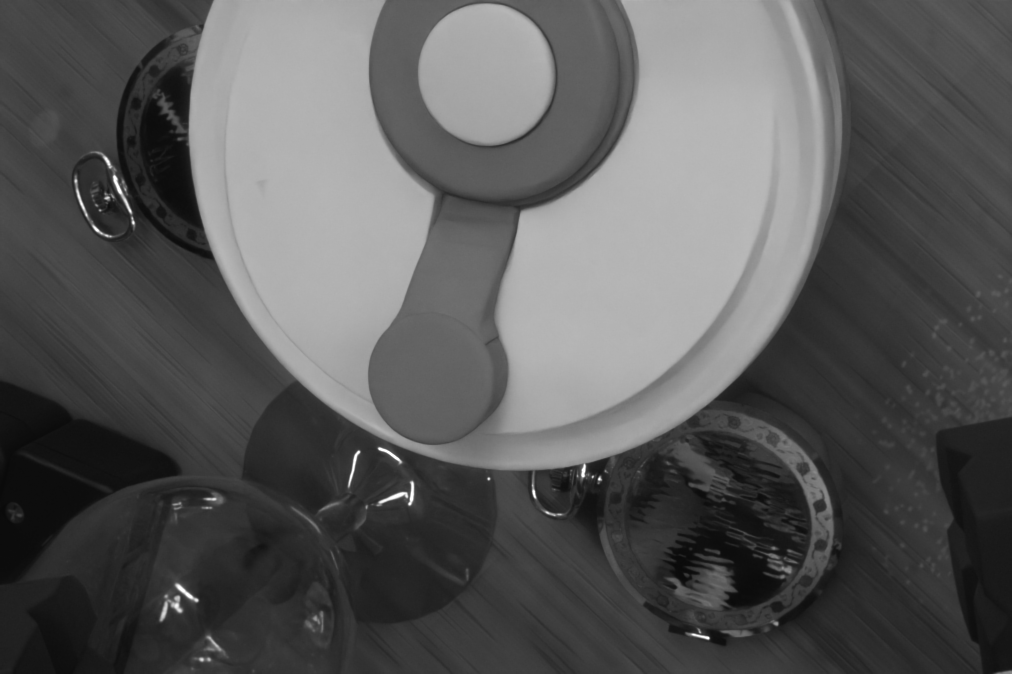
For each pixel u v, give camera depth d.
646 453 0.362
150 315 0.404
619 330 0.235
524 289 0.239
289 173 0.247
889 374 0.358
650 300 0.234
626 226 0.235
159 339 0.404
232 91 0.249
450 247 0.239
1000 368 0.352
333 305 0.246
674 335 0.234
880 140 0.349
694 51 0.232
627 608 0.385
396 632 0.403
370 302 0.244
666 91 0.234
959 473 0.132
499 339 0.240
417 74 0.236
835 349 0.360
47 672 0.140
